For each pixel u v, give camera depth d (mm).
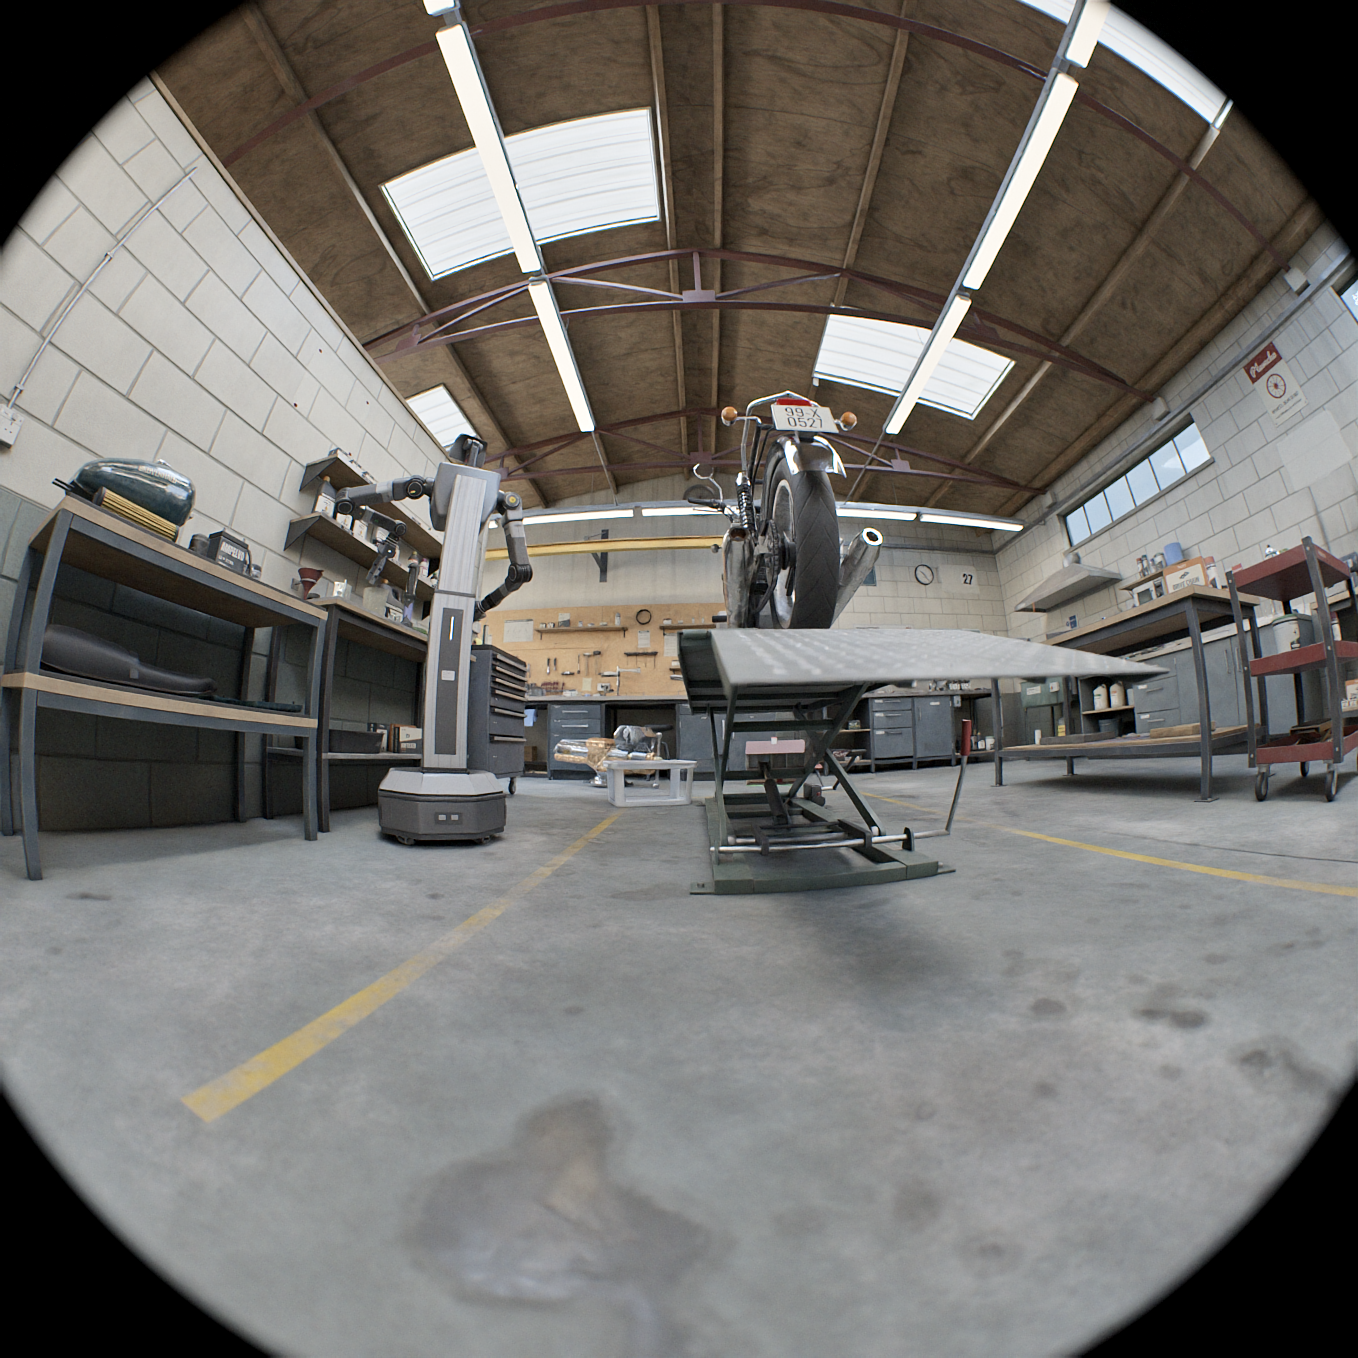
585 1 508
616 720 5771
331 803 1883
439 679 1555
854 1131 268
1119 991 331
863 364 3797
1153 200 839
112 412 583
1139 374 2311
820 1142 262
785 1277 121
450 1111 284
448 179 1757
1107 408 2899
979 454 4280
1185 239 910
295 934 573
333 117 894
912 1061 356
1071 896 685
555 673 5938
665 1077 382
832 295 3019
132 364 592
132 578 751
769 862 1369
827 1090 337
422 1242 123
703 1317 92
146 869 566
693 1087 364
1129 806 1299
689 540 5125
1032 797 1996
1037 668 434
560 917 892
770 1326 80
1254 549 1678
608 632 5986
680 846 1653
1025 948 543
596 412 4731
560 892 1067
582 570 6177
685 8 771
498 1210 176
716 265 2856
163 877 571
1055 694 3975
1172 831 844
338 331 1619
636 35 956
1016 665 459
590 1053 423
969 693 5007
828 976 602
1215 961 266
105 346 451
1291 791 655
